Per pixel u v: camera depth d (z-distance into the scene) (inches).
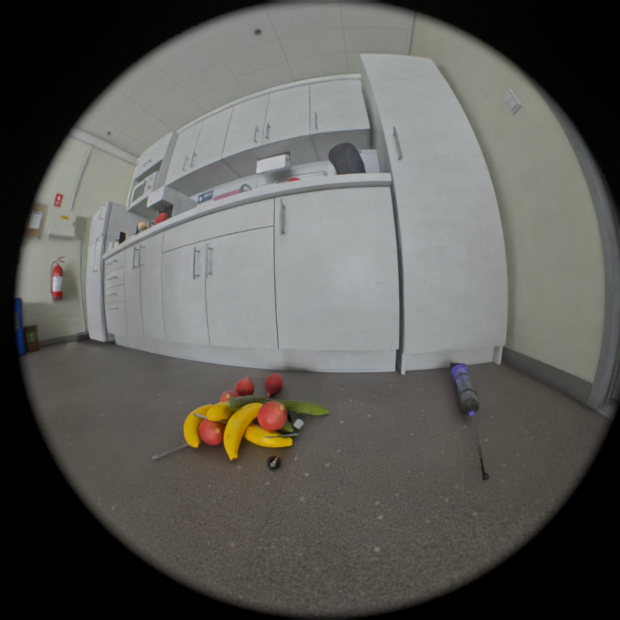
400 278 31.30
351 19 18.07
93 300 43.38
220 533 5.84
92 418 11.27
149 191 46.09
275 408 15.54
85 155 31.04
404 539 5.70
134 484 6.76
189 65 26.34
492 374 24.59
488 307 26.88
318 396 25.61
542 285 18.65
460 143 24.71
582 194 7.63
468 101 21.35
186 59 22.85
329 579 3.70
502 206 25.29
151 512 5.27
